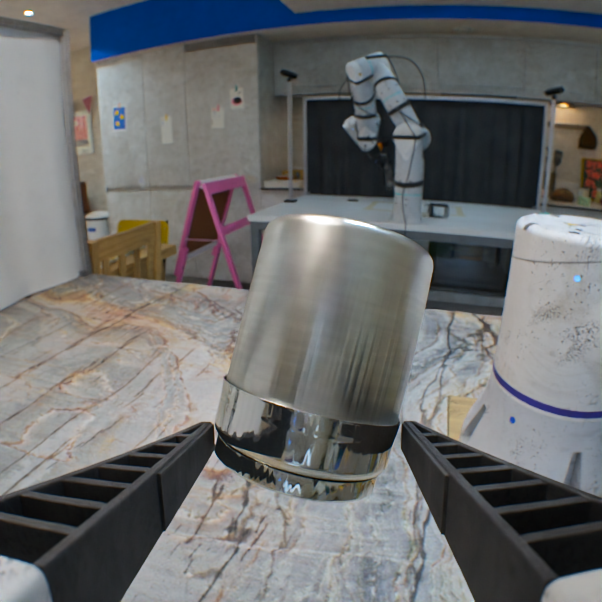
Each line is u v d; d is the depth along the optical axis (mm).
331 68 2814
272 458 118
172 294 1060
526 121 2166
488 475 88
